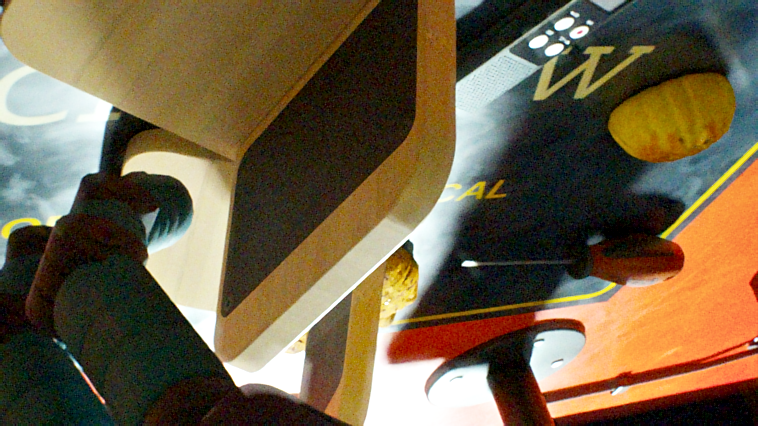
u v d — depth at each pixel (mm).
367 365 462
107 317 183
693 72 592
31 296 198
